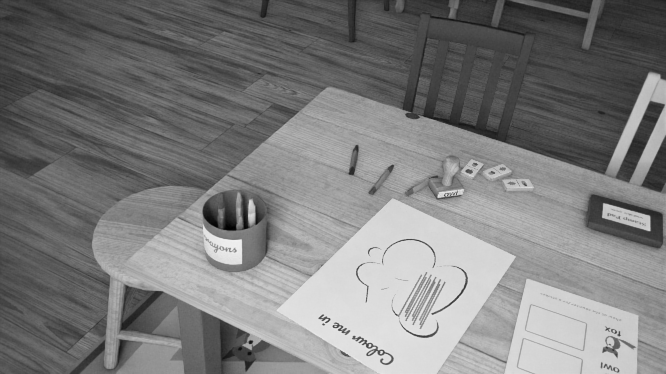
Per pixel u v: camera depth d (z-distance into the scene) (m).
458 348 0.794
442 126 1.205
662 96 1.251
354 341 0.788
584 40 2.721
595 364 0.790
